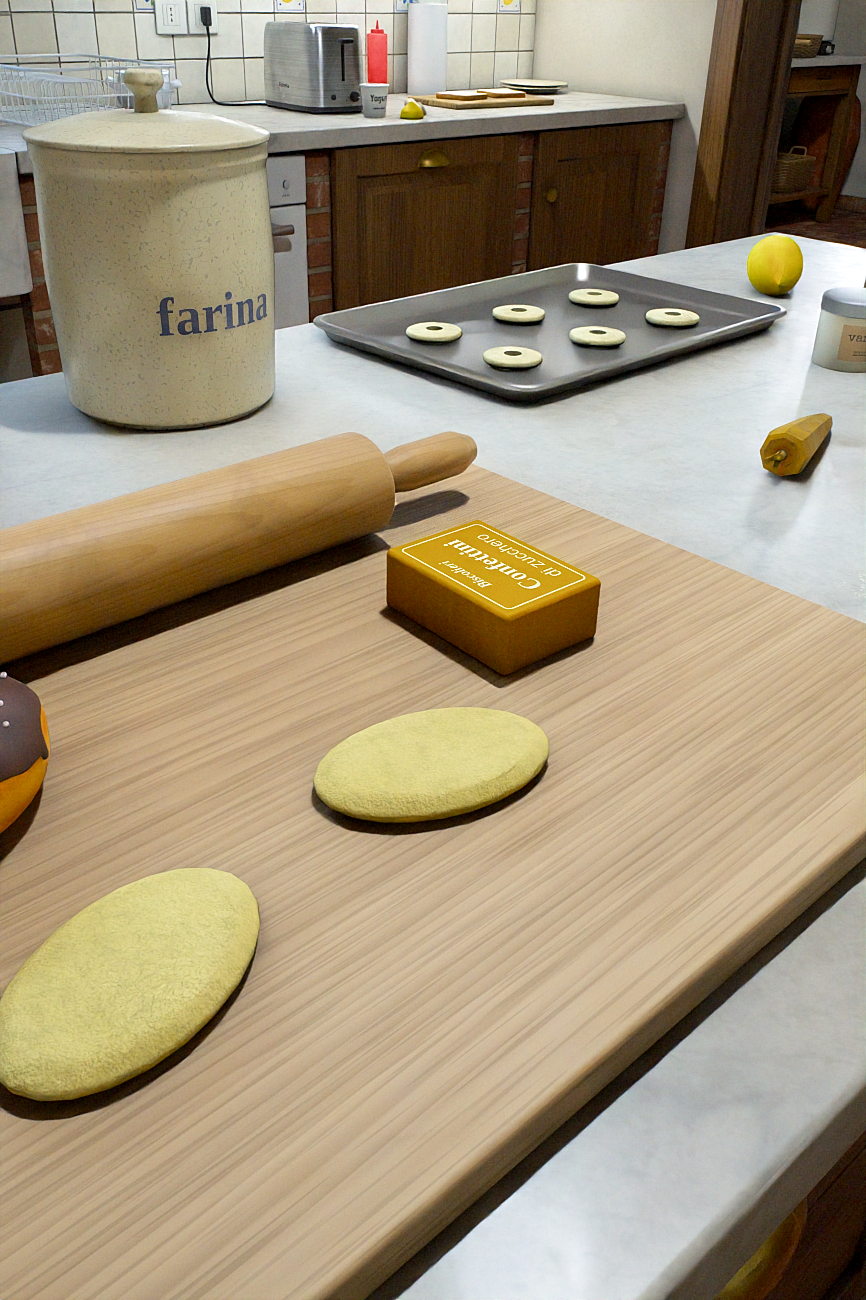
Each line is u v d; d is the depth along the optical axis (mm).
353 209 2608
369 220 2654
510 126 2805
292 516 550
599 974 346
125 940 338
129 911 349
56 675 487
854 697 485
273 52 2746
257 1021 328
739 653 515
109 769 430
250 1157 290
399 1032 325
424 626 527
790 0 3062
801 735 460
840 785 431
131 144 699
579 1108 322
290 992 337
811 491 731
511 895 375
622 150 3132
